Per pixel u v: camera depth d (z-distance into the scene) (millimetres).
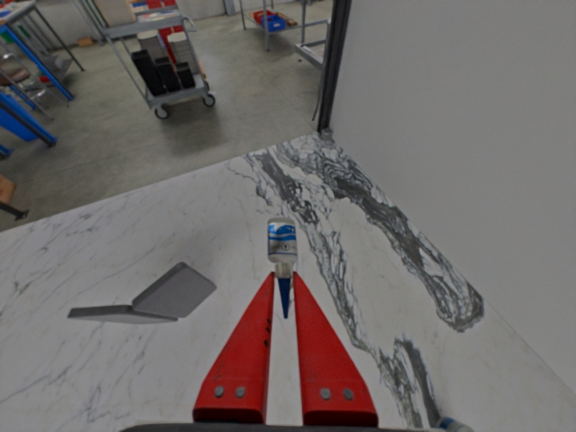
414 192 441
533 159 253
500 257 328
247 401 90
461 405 301
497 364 324
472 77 281
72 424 318
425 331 356
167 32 2808
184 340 373
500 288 344
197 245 483
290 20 3483
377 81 430
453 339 346
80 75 3487
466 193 342
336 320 375
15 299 438
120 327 393
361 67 456
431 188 400
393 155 460
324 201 531
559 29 204
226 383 98
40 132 2423
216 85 2906
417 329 358
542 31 214
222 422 91
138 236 508
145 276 448
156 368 352
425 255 432
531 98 237
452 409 299
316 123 2214
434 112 344
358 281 411
